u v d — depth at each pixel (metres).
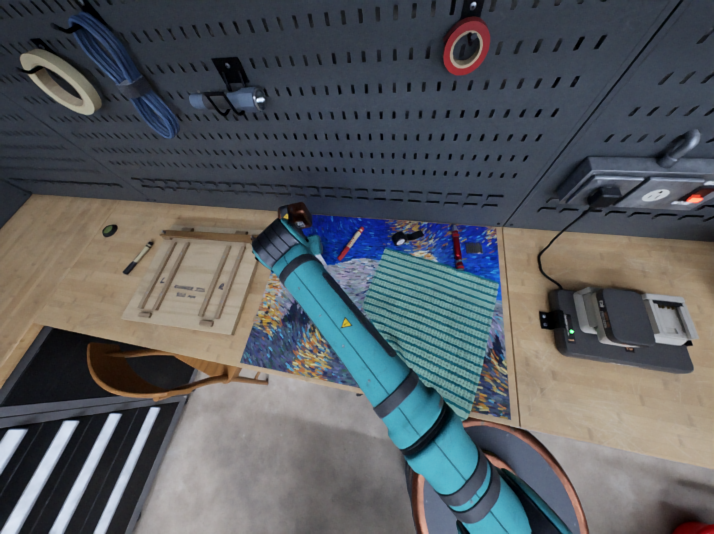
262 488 1.292
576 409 0.524
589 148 0.464
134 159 0.746
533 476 0.854
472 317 0.628
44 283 0.877
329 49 0.390
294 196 0.776
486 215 0.696
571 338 0.553
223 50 0.419
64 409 0.930
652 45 0.321
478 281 0.666
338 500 1.230
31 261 0.934
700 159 0.441
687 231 0.616
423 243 0.742
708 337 0.548
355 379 0.328
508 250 0.700
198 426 1.463
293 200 0.798
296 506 1.241
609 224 0.642
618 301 0.503
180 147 0.661
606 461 1.163
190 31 0.402
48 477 0.879
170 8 0.377
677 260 0.628
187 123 0.580
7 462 0.778
